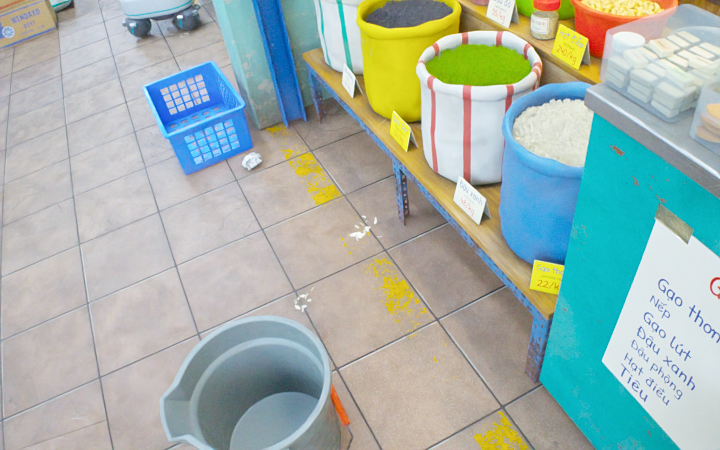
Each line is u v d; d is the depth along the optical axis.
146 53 2.938
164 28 3.152
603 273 0.904
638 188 0.750
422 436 1.281
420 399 1.349
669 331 0.800
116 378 1.485
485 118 1.265
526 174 1.058
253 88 2.125
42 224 2.002
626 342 0.914
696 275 0.707
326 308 1.581
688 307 0.743
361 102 1.767
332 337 1.508
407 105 1.594
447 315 1.517
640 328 0.864
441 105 1.293
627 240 0.815
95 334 1.603
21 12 3.233
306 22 2.110
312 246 1.760
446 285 1.589
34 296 1.742
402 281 1.617
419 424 1.303
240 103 2.048
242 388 1.316
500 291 1.551
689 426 0.833
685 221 0.691
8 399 1.466
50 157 2.325
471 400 1.331
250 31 1.980
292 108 2.246
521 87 1.228
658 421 0.909
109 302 1.688
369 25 1.475
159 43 3.008
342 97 1.814
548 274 1.142
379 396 1.368
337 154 2.082
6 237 1.975
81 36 3.264
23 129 2.538
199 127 2.001
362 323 1.530
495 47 1.405
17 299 1.739
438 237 1.724
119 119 2.471
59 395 1.460
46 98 2.734
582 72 1.247
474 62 1.391
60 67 2.982
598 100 0.733
